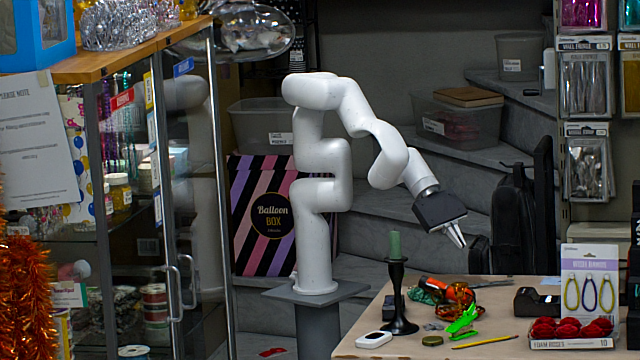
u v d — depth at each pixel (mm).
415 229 6352
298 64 6465
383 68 6803
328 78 4923
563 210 5574
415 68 6773
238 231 6386
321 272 5128
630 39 5293
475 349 4319
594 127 5376
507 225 5480
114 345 4103
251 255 6394
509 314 4569
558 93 5498
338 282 5233
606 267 4381
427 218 4790
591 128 5379
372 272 6370
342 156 5052
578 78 5351
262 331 6435
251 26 4781
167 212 4437
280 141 6265
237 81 6488
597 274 4388
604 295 4387
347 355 4341
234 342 4942
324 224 5121
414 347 4360
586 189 5419
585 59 5341
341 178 5054
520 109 6257
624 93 5331
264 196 6333
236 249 6403
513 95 6249
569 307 4411
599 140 5384
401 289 4838
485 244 5640
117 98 4140
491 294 4746
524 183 5581
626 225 5497
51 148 4023
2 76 4024
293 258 6358
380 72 6809
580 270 4400
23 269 4066
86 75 3974
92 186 4029
